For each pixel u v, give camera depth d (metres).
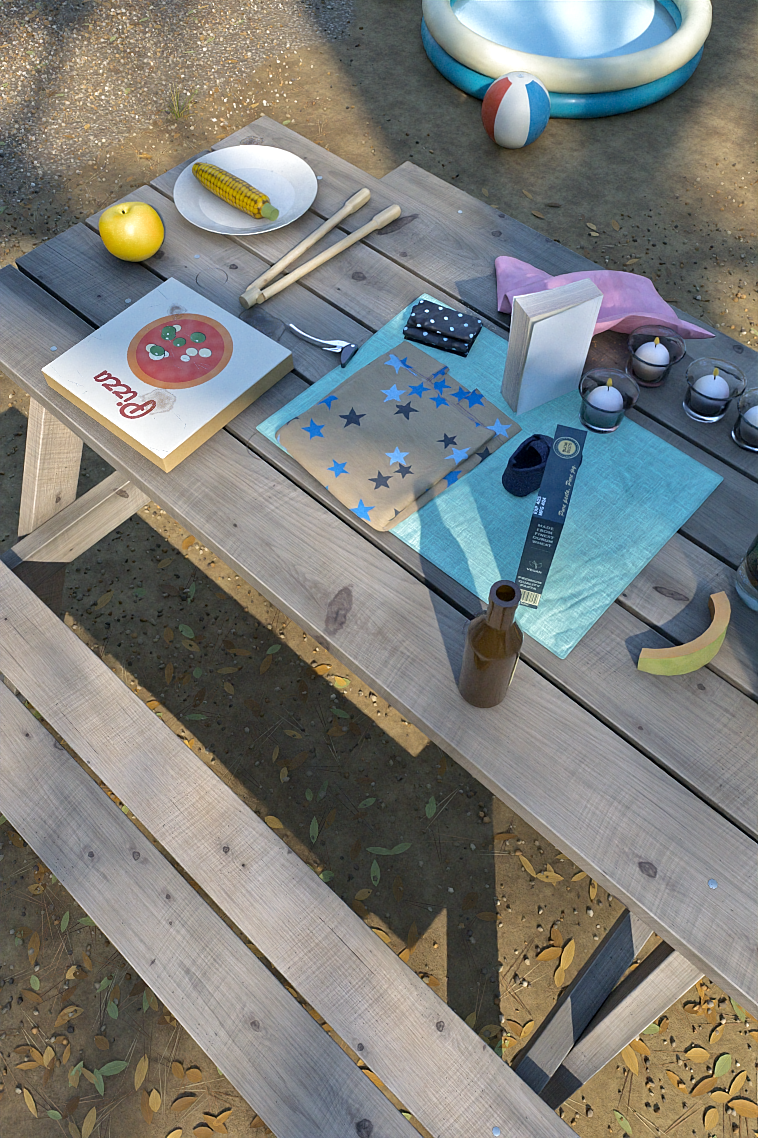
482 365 1.292
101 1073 1.449
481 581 1.094
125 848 1.215
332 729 1.769
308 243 1.419
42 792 1.258
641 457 1.200
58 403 1.257
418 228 1.463
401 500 1.138
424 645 1.049
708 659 1.029
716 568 1.105
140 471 1.191
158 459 1.172
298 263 1.417
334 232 1.458
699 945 0.870
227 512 1.154
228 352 1.262
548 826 0.934
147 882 1.191
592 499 1.161
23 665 1.365
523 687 1.019
